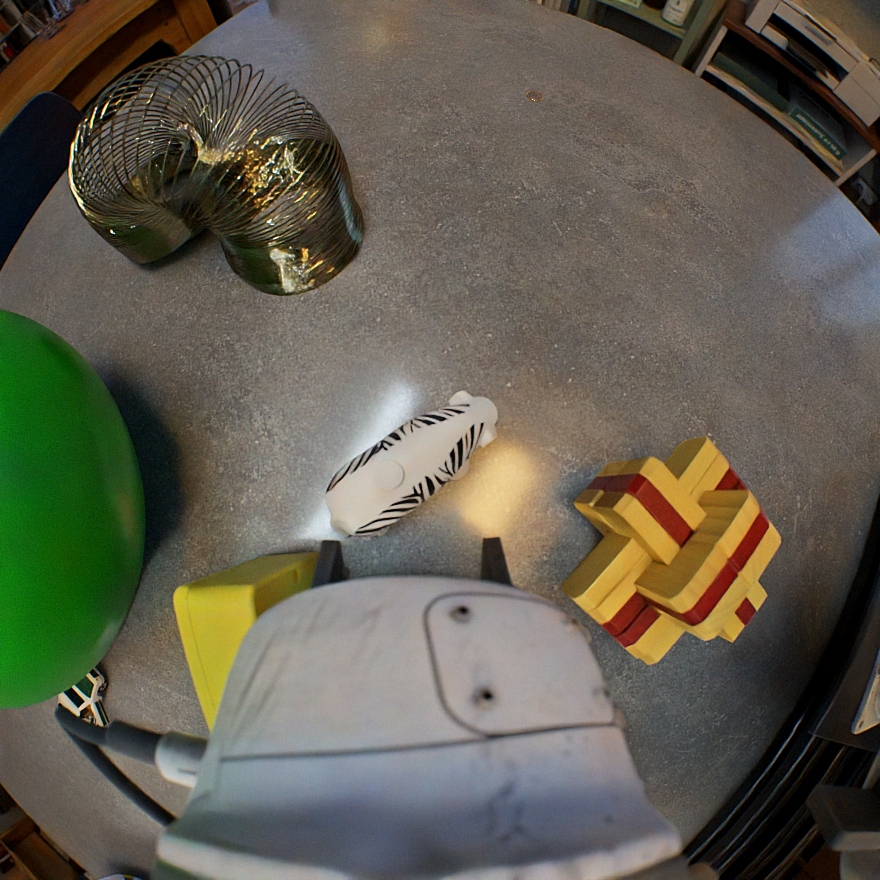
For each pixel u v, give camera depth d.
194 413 0.177
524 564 0.172
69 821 0.135
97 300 0.183
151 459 0.174
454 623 0.060
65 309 0.182
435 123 0.197
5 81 0.266
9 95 0.247
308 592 0.071
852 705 0.127
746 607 0.112
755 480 0.177
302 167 0.176
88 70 0.315
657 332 0.184
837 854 0.491
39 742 0.147
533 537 0.173
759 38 0.446
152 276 0.184
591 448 0.178
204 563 0.169
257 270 0.166
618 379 0.181
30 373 0.079
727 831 0.133
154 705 0.159
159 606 0.166
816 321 0.189
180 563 0.169
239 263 0.165
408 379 0.180
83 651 0.087
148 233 0.153
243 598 0.097
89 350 0.180
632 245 0.190
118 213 0.125
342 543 0.172
